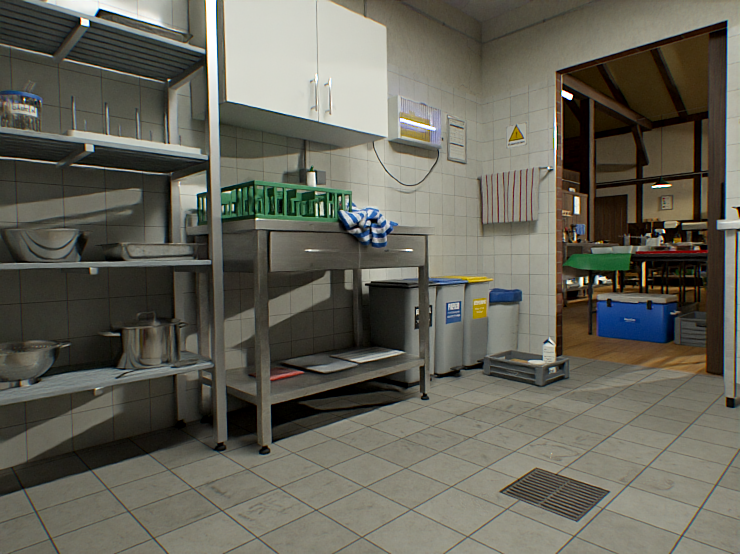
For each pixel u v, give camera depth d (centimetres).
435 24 346.3
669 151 1077.0
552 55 345.8
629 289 913.3
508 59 370.5
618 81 1013.7
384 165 312.5
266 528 135.6
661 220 1093.2
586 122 867.9
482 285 322.1
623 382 281.7
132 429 208.2
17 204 179.1
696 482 158.4
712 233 292.8
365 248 219.5
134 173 207.2
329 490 157.0
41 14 153.1
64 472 173.6
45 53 181.8
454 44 362.2
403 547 125.7
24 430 181.6
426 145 329.7
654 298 403.6
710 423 212.4
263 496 153.8
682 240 1065.3
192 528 136.2
